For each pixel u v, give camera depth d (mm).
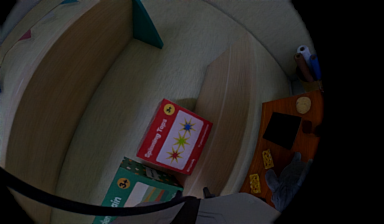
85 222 200
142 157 179
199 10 496
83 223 197
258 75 457
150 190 163
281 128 236
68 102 205
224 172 115
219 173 122
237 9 470
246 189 261
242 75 167
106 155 281
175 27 420
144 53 366
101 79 317
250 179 265
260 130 351
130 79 339
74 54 161
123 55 354
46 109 143
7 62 258
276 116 278
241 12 471
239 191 285
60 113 188
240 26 554
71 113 232
